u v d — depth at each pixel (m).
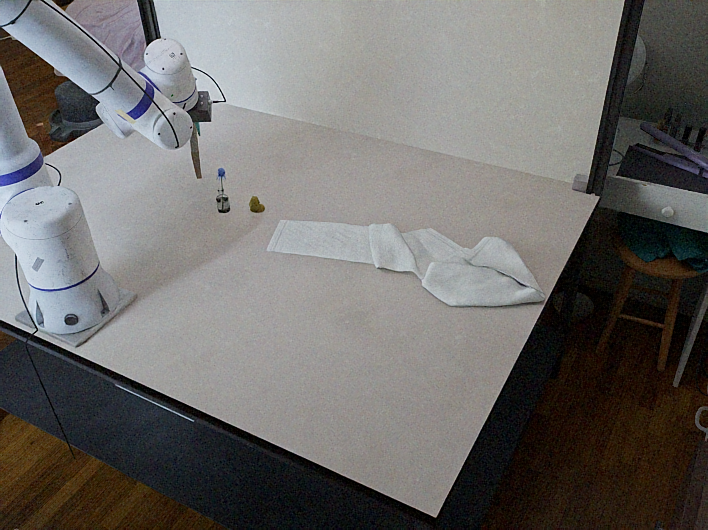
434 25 1.970
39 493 2.138
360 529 1.757
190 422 2.044
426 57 2.037
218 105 2.522
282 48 2.272
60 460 2.232
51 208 1.461
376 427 1.357
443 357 1.498
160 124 1.554
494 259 1.742
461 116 2.089
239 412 1.397
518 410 2.039
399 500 1.229
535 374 2.148
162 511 2.076
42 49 1.341
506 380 1.445
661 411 2.309
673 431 2.244
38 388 2.169
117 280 1.743
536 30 1.838
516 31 1.865
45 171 1.594
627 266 2.475
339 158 2.190
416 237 1.837
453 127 2.123
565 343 2.348
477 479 1.860
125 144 2.309
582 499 2.062
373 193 2.023
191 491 1.860
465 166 2.126
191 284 1.721
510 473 2.140
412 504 1.222
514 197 1.982
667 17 2.145
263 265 1.772
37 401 2.127
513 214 1.915
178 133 1.593
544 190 2.006
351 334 1.563
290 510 1.806
